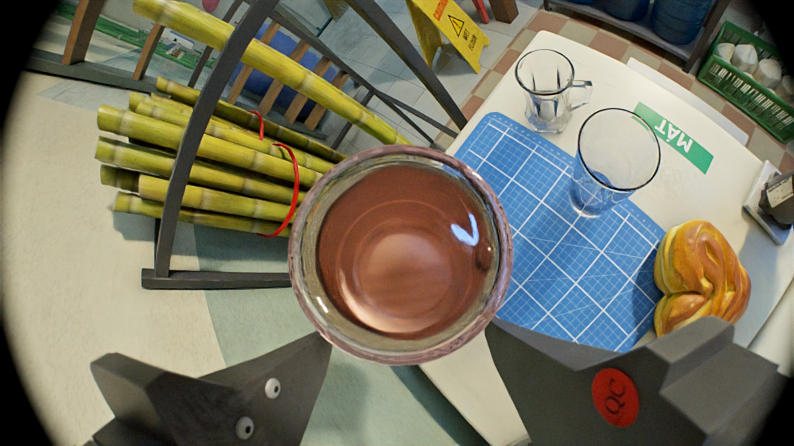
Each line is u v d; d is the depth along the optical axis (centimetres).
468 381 30.8
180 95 34.3
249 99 152.1
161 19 12.5
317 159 69.4
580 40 95.9
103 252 19.6
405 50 27.4
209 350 24.0
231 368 5.4
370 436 28.3
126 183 21.5
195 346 22.9
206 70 143.9
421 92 148.4
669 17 58.4
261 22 15.8
